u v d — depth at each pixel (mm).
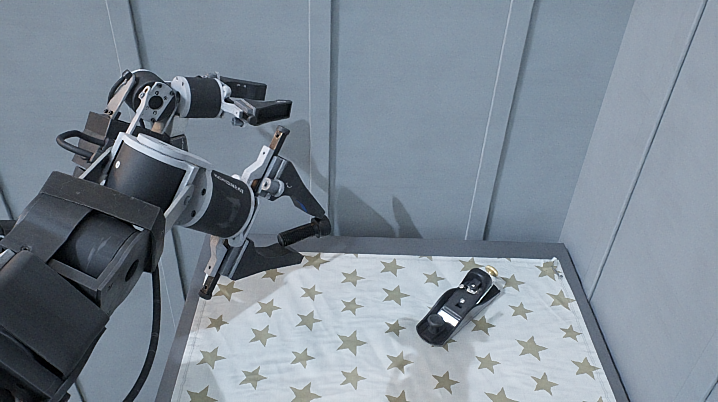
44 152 1065
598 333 954
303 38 940
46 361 381
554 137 1048
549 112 1019
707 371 686
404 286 1017
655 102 821
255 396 836
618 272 930
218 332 923
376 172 1092
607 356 919
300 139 1050
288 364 881
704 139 718
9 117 1023
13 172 1091
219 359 883
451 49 951
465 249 1100
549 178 1101
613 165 959
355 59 961
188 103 814
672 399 769
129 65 959
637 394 859
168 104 804
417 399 843
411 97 1002
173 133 836
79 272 400
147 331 1351
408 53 955
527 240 1191
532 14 918
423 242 1110
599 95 1000
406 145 1058
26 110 1015
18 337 357
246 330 928
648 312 835
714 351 675
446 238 1187
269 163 574
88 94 997
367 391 850
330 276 1029
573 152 1067
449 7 911
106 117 753
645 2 872
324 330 934
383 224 1165
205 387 844
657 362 808
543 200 1131
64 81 983
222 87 845
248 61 963
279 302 977
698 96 733
